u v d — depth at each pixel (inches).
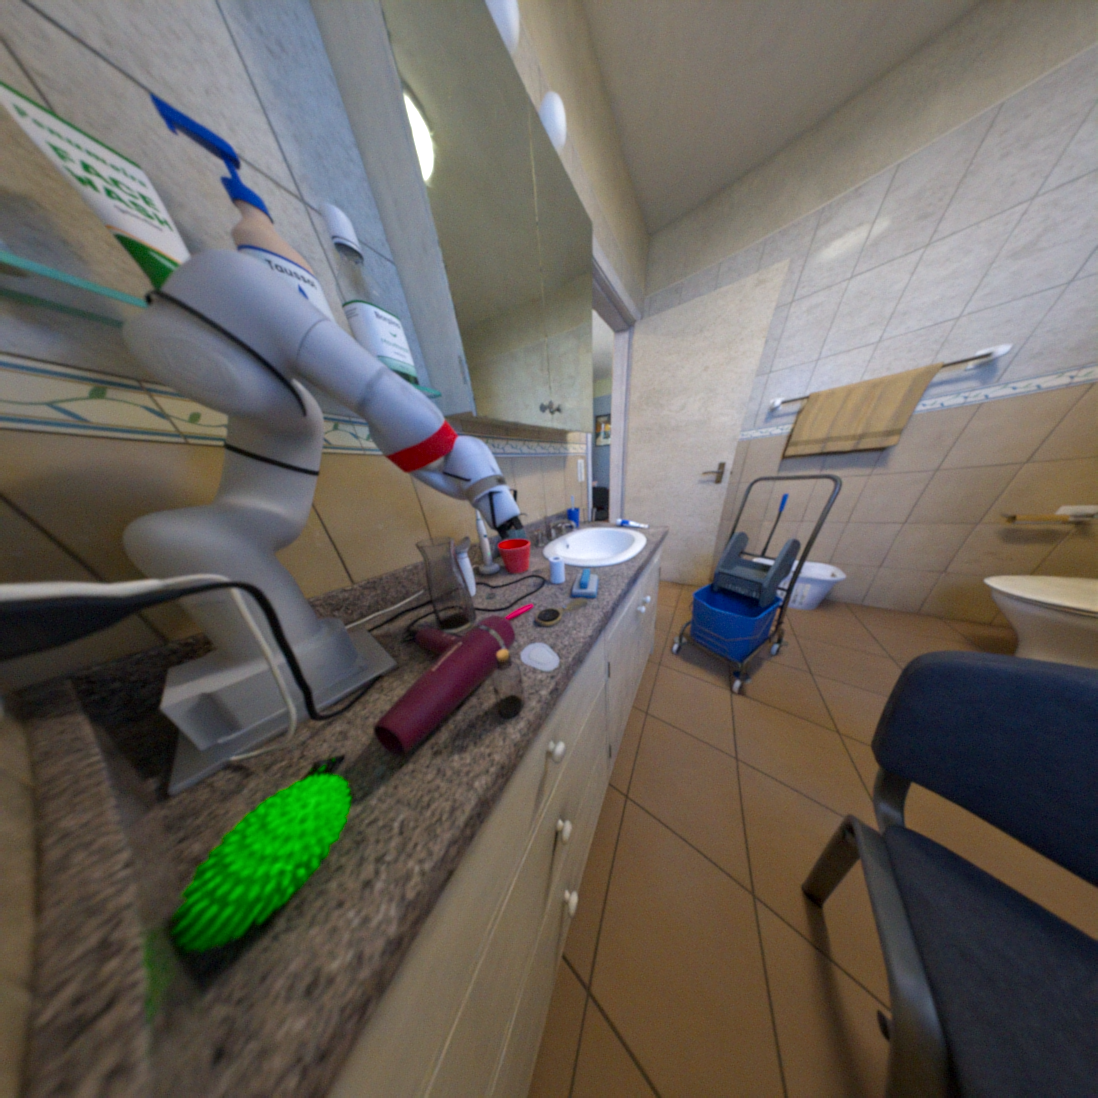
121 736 15.24
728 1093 24.77
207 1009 8.68
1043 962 18.36
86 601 8.07
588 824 29.47
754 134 58.66
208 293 11.57
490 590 28.33
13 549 15.33
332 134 22.34
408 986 11.17
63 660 16.49
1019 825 20.48
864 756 42.99
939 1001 16.71
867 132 58.21
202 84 18.53
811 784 39.50
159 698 18.06
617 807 36.81
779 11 47.07
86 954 7.60
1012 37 52.77
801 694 51.66
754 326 64.49
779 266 60.91
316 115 21.77
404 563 27.96
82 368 15.89
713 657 60.07
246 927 9.17
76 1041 6.75
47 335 15.41
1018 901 20.17
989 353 56.38
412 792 11.74
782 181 62.93
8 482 15.10
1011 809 20.41
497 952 16.31
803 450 68.95
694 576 90.29
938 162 56.05
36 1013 7.16
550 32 39.03
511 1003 18.68
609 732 33.28
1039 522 60.46
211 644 18.88
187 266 11.48
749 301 63.75
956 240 56.84
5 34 15.42
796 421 70.62
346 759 13.34
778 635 59.65
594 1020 26.48
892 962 17.04
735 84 52.08
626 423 83.72
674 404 75.12
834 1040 26.43
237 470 16.48
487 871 14.22
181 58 18.15
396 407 14.14
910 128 56.63
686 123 54.91
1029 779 19.75
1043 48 52.18
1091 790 18.95
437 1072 13.54
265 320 12.07
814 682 54.14
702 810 36.57
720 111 54.52
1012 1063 15.89
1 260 12.42
